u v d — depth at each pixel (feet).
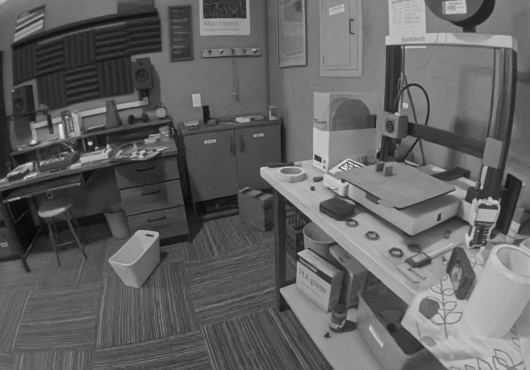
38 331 3.394
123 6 5.439
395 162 2.578
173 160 5.594
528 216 2.007
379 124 2.708
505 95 1.445
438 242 1.819
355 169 2.394
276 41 7.004
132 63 5.693
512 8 1.614
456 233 1.904
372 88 4.170
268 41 7.478
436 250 1.705
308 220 6.969
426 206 1.945
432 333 1.214
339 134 3.111
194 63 6.994
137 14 5.660
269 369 3.399
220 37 6.984
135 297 4.687
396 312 3.254
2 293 3.971
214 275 5.402
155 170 5.505
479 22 1.444
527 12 1.450
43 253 5.729
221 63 7.296
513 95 1.402
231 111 7.962
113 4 5.383
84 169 4.770
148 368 3.270
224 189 7.256
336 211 2.194
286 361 3.523
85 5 5.023
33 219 6.373
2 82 4.477
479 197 1.572
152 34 6.090
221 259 5.909
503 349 0.863
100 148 6.243
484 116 2.474
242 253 6.113
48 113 4.896
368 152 3.397
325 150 3.180
